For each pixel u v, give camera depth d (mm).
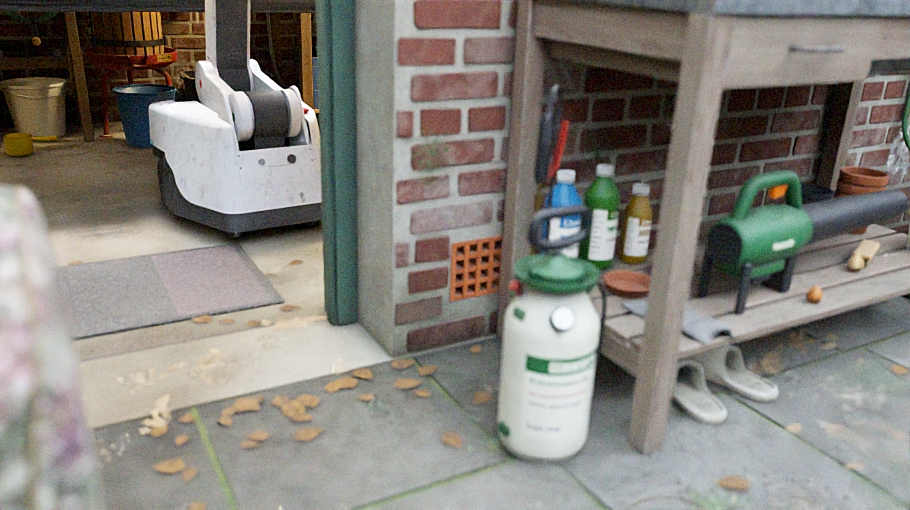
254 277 2191
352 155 1792
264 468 1389
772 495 1371
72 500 574
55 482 557
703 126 1244
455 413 1584
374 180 1724
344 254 1871
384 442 1479
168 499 1300
